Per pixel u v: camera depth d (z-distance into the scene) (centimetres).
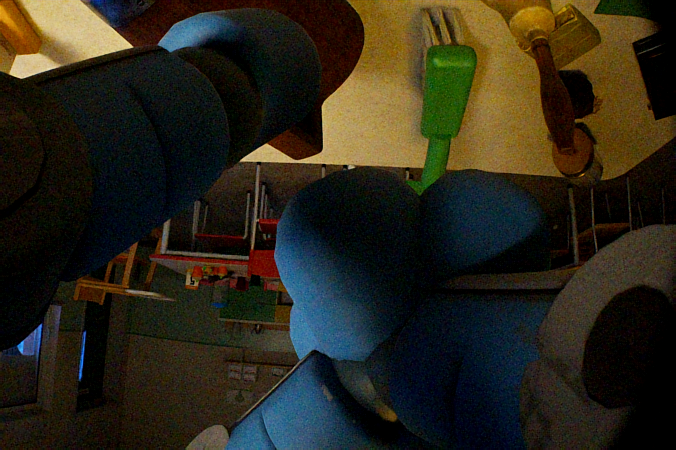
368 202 5.3
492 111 46.2
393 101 48.8
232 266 243.7
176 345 496.2
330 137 60.9
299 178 265.6
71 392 366.5
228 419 456.2
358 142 61.3
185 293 514.3
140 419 473.8
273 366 443.2
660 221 248.6
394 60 40.9
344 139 61.0
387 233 5.1
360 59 41.9
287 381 6.1
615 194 211.6
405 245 5.0
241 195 312.4
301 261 5.5
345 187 5.5
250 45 5.8
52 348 348.3
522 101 42.3
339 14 25.8
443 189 5.2
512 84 39.7
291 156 28.5
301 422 5.1
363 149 63.4
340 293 5.2
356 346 5.1
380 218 5.2
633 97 33.0
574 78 33.4
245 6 20.7
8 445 261.9
